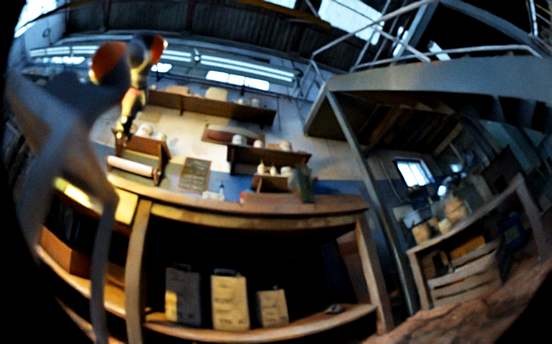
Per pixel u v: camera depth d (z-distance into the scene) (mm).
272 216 760
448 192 1888
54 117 96
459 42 1623
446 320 212
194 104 2007
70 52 1135
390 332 350
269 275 1071
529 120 439
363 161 1283
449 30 1602
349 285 1130
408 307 482
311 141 2469
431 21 1433
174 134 1733
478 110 844
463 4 947
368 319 635
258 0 1505
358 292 972
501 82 376
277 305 561
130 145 1287
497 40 1526
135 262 346
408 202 2152
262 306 532
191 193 1359
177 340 277
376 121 2655
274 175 1514
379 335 367
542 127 314
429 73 792
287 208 788
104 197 246
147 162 1353
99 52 306
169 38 3548
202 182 1478
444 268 596
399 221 1810
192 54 2016
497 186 408
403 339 250
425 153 3521
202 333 277
